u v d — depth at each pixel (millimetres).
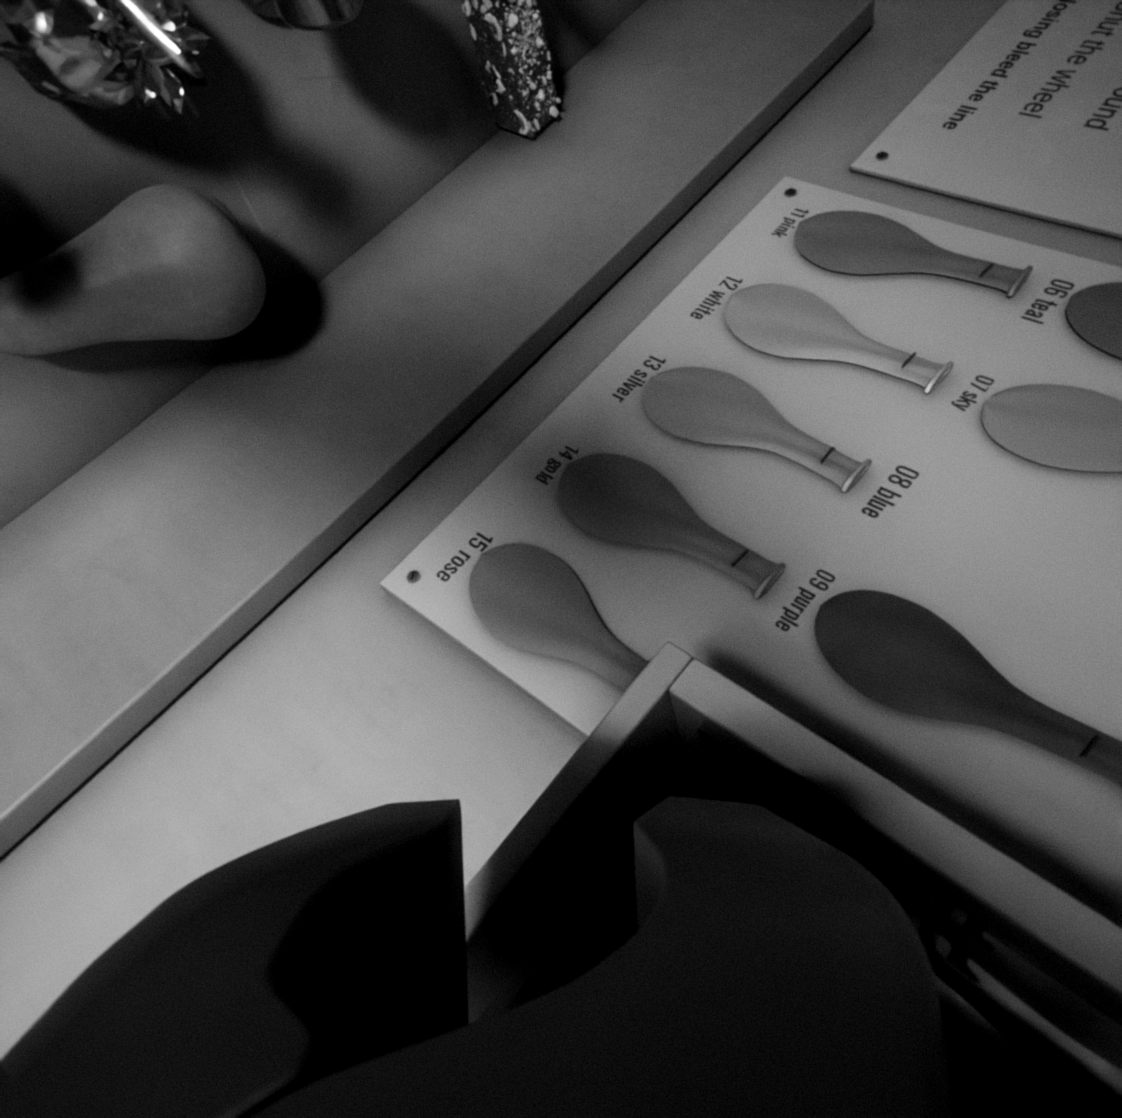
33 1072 74
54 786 397
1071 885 313
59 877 391
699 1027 74
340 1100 68
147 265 418
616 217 532
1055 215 490
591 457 448
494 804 372
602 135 578
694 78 592
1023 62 563
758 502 420
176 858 385
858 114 576
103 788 410
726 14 624
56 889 388
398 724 400
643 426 459
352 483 455
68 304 417
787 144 574
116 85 382
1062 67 554
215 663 436
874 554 394
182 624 424
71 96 388
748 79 580
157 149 453
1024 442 407
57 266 417
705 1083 68
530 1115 65
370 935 112
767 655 377
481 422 493
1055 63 557
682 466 440
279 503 456
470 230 551
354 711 407
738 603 392
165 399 512
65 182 431
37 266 418
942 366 435
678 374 468
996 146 528
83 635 431
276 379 508
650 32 630
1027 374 432
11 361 447
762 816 133
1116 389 419
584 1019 75
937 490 406
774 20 609
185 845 388
